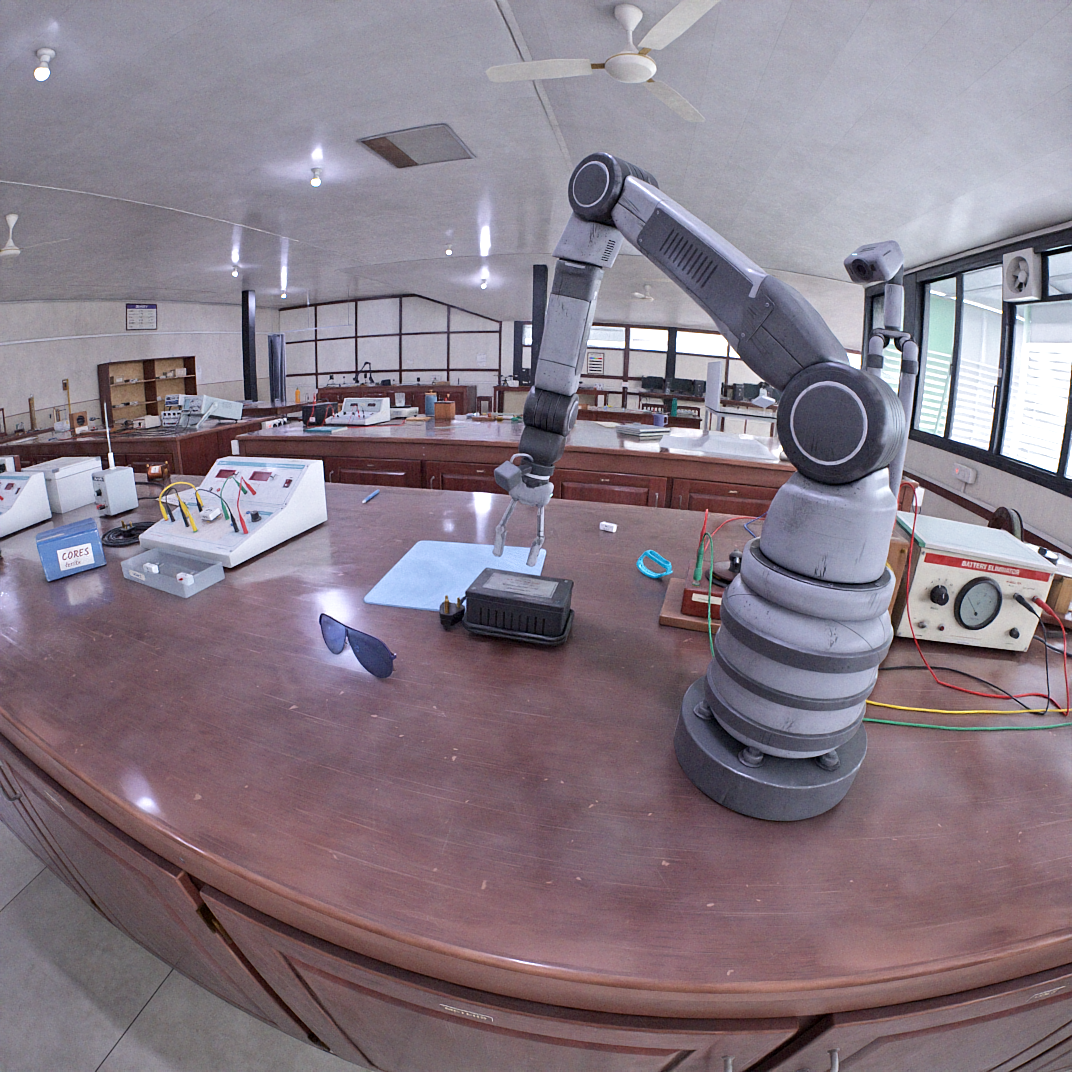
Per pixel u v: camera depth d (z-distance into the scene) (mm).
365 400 3284
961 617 607
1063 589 644
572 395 618
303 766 441
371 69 1901
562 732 515
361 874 332
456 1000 322
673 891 323
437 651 664
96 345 6502
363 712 531
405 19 1489
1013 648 585
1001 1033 238
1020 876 245
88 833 457
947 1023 237
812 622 354
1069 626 624
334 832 370
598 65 1461
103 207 2864
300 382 11876
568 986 263
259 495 1065
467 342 10703
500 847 370
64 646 569
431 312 10644
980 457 2339
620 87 2015
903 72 1058
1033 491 1833
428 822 392
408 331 10893
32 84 1064
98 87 1335
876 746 456
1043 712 437
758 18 1133
